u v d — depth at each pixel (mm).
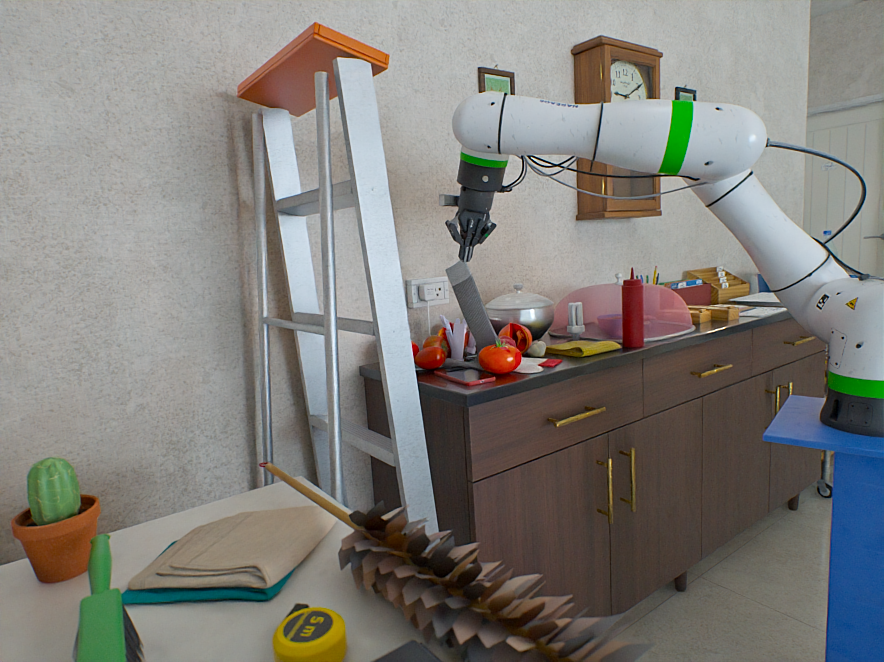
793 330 2033
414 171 1554
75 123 1094
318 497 718
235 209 1284
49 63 1062
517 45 1733
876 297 949
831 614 1073
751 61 2549
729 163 967
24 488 1096
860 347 968
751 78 2562
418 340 1610
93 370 1147
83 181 1110
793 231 1132
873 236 4434
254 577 588
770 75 2661
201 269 1252
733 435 1838
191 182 1225
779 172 2796
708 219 2452
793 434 1000
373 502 1568
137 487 1214
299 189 1295
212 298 1271
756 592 1821
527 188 1808
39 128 1062
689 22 2246
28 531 618
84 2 1086
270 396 1283
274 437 1384
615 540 1506
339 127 1414
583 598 1446
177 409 1248
